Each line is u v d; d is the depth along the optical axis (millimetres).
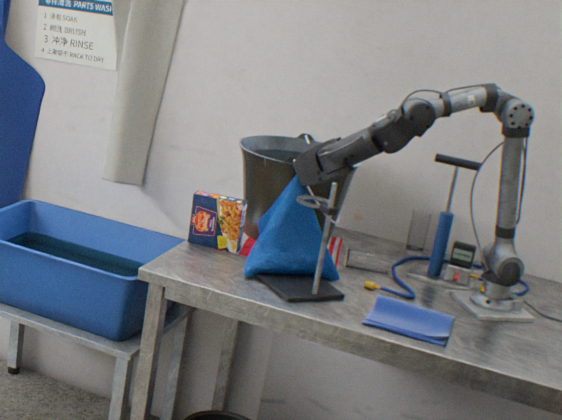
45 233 3044
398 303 1940
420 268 2212
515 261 1918
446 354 1762
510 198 1906
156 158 2824
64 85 2948
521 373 1692
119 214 2942
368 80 2408
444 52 2276
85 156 2964
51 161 3041
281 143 2479
